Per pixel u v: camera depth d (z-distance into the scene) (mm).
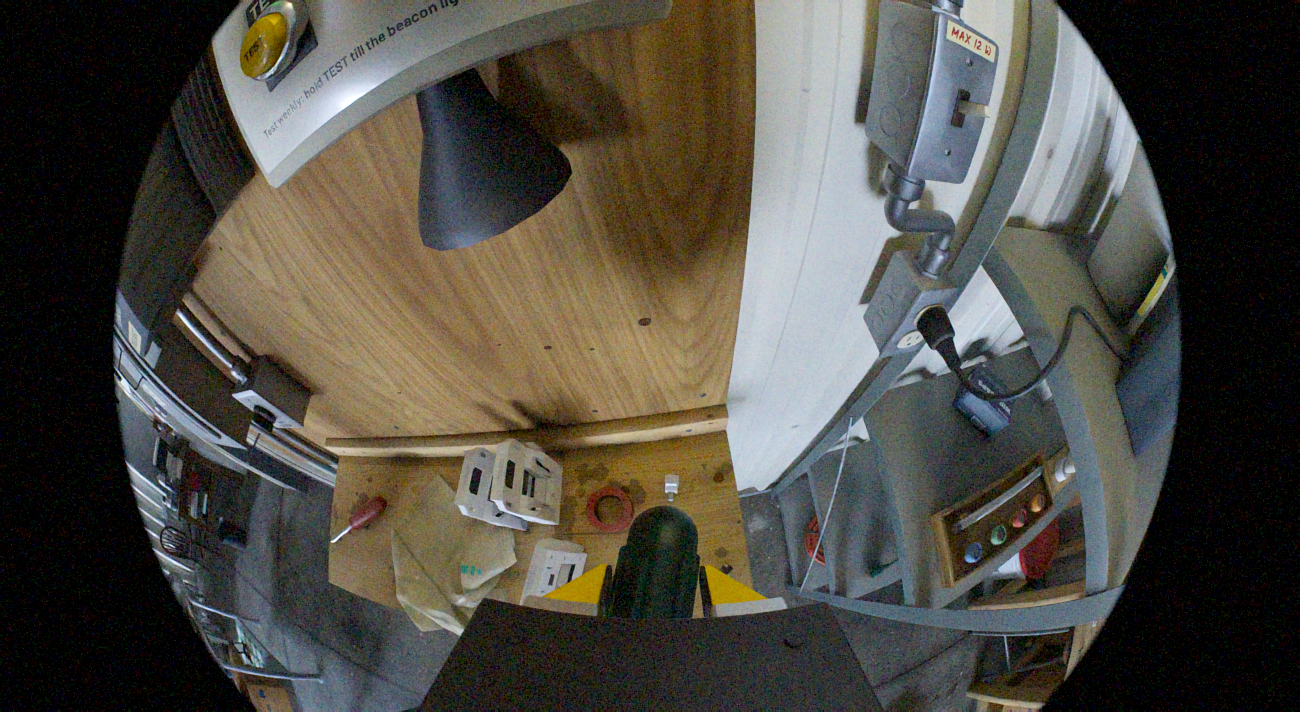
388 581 362
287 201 130
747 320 359
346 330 245
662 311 276
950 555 316
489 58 69
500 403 380
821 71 150
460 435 449
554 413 412
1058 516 612
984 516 341
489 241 201
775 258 289
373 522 419
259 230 135
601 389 371
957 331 423
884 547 640
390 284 214
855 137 190
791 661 66
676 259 232
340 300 215
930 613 265
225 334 201
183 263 52
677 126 155
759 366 435
